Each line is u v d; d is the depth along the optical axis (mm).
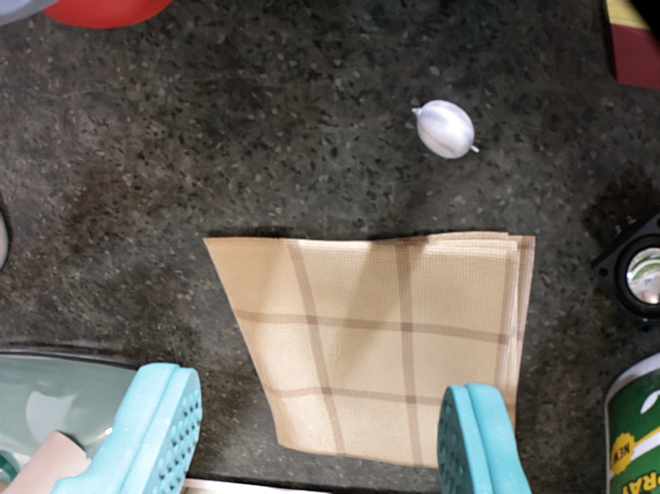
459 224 197
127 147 250
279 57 182
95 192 282
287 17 167
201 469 451
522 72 135
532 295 199
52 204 303
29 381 404
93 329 376
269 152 219
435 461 295
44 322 397
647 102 108
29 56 229
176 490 101
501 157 165
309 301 266
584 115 131
